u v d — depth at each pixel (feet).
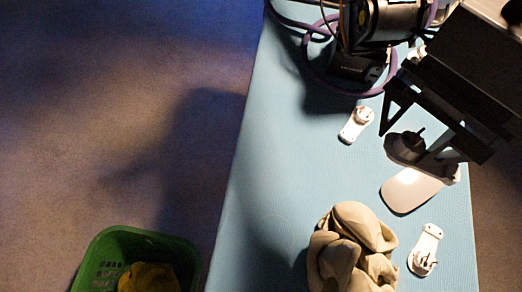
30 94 5.014
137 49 5.473
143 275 3.694
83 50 5.394
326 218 1.566
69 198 4.440
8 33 5.426
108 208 4.423
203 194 4.585
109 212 4.403
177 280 3.869
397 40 1.635
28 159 4.613
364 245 1.560
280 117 1.821
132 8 5.810
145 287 3.634
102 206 4.428
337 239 1.511
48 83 5.109
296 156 1.735
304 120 1.823
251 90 1.882
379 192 1.687
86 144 4.759
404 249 1.582
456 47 0.558
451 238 1.618
